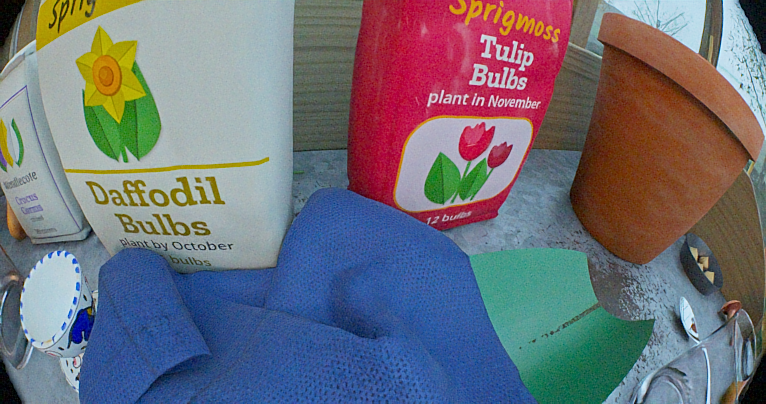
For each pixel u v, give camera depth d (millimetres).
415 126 136
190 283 135
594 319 159
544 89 147
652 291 182
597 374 100
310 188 224
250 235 135
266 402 76
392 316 105
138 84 73
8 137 62
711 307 164
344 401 79
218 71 80
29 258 110
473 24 108
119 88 71
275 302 123
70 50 53
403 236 141
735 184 165
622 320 148
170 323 91
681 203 142
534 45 123
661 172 146
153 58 69
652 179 155
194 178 106
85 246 142
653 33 108
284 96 113
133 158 91
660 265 208
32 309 59
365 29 134
